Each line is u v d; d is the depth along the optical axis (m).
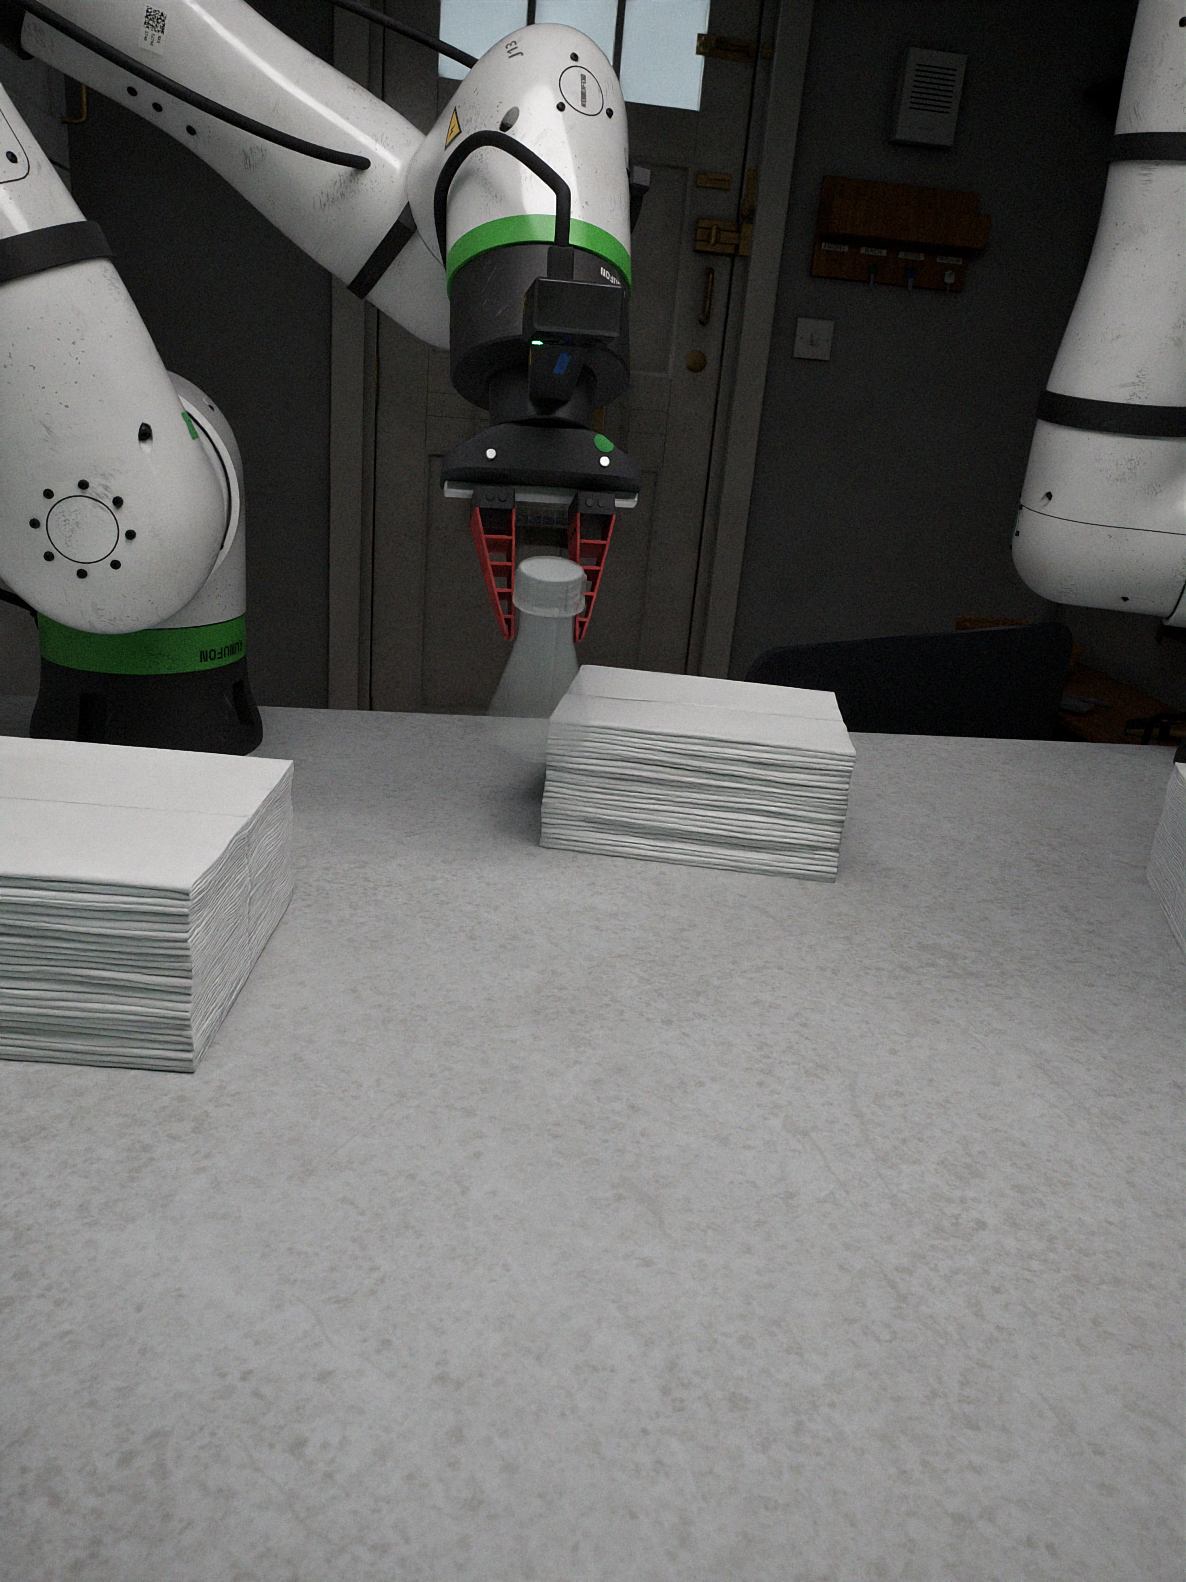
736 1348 0.363
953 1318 0.382
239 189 0.729
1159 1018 0.582
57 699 0.774
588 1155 0.444
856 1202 0.432
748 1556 0.299
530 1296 0.375
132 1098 0.453
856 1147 0.463
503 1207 0.413
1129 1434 0.345
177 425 0.588
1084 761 0.989
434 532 2.731
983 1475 0.328
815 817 0.691
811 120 2.500
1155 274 0.843
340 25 2.300
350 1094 0.467
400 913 0.618
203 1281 0.369
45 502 0.551
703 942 0.617
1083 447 0.894
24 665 1.693
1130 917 0.695
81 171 2.337
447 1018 0.526
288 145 0.655
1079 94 2.560
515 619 2.824
